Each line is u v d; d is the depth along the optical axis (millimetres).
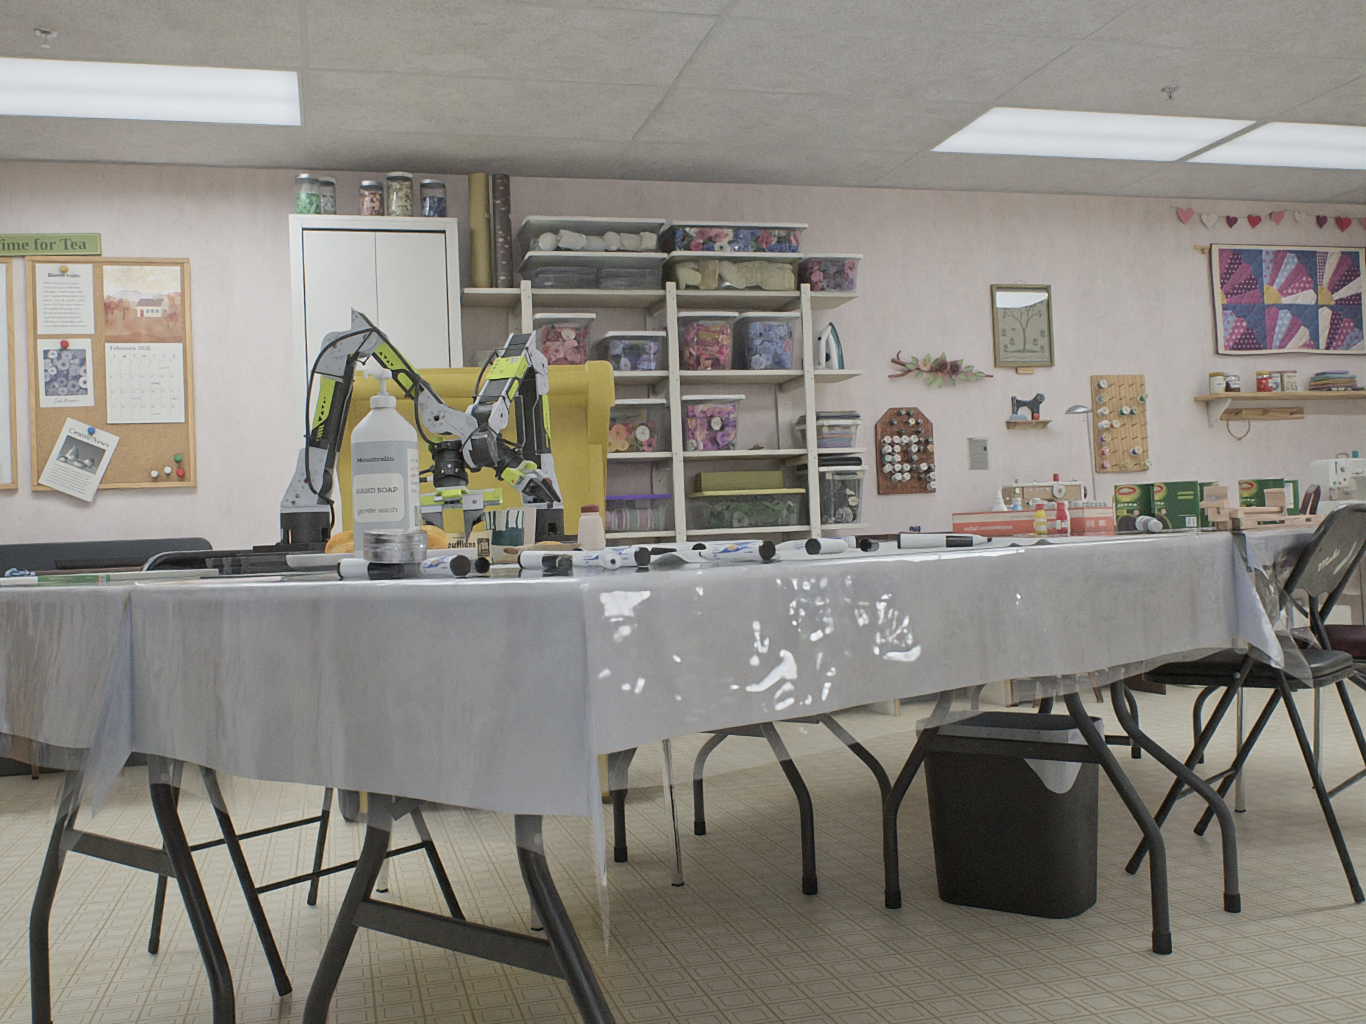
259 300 5189
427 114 4655
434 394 2490
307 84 4304
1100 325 6165
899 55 4269
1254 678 2694
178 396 5079
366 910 1526
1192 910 2555
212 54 4017
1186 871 2841
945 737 2581
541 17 3843
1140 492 3629
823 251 5816
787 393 5727
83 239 5009
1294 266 6432
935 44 4185
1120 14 3994
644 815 3666
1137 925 2475
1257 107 4959
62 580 2250
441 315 5036
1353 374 6528
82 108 4451
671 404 5260
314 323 4913
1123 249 6212
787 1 3801
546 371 2928
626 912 2708
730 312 5319
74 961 2522
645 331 5229
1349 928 2401
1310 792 3594
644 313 5594
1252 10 4005
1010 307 6035
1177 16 4031
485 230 5158
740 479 5469
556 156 5224
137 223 5082
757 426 5708
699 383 5594
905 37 4116
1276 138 5388
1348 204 6557
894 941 2442
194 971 2432
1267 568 2651
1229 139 5360
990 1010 2071
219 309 5149
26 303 4969
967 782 2629
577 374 3714
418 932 1465
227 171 5175
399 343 4992
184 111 4525
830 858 3090
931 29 4059
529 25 3898
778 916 2635
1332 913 2496
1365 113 5085
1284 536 2582
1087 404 6132
